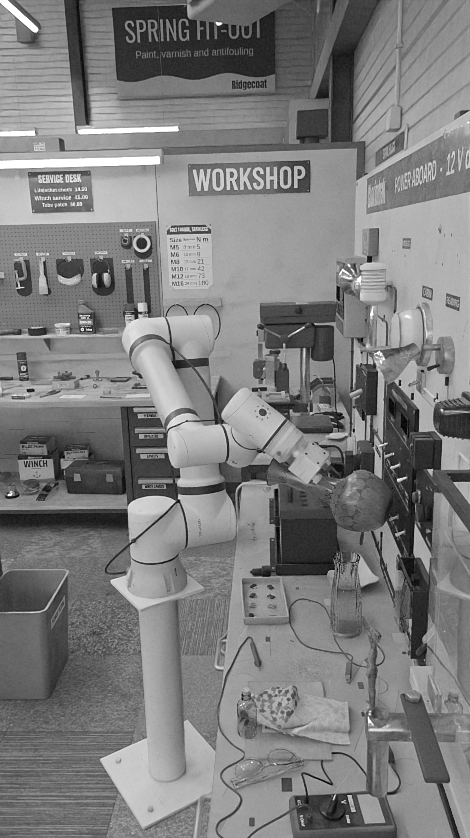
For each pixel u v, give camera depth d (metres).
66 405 4.213
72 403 4.208
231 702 1.508
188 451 1.729
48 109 9.917
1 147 9.916
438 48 2.567
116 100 9.846
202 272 4.714
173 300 4.755
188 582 2.298
